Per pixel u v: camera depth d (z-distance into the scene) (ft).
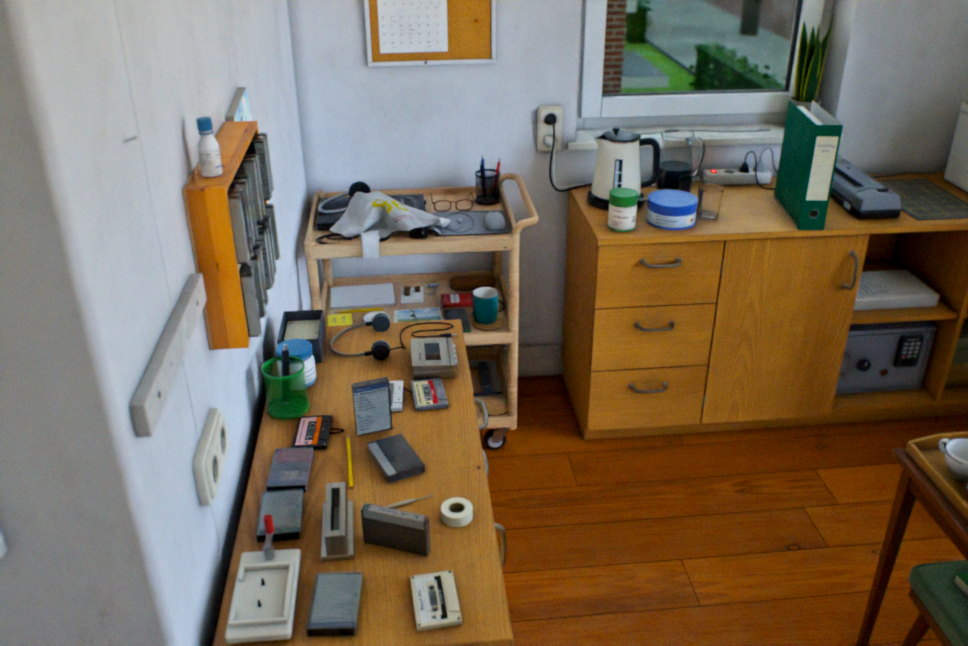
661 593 7.635
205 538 4.221
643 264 8.451
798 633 7.219
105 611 3.482
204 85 4.700
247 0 6.215
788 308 8.911
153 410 3.287
